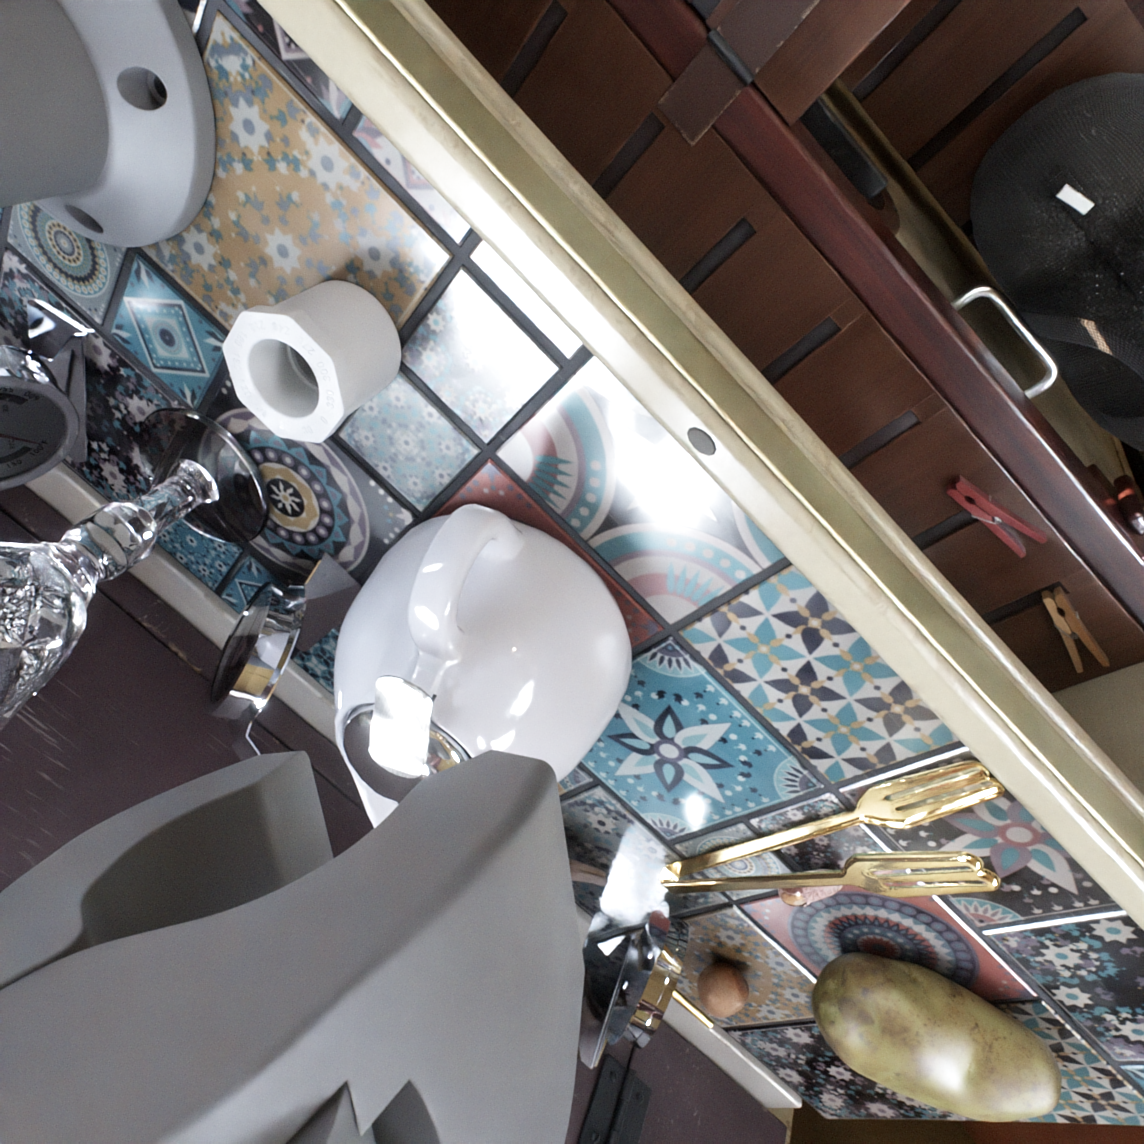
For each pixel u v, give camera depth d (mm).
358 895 119
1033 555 545
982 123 642
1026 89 621
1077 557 535
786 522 246
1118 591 537
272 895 122
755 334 526
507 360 266
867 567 250
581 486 286
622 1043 475
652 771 365
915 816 319
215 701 339
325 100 237
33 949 117
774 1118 522
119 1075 93
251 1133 91
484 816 143
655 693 334
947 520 557
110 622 404
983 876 264
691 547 284
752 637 298
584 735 285
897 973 361
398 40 218
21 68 216
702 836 380
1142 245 507
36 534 404
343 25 209
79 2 226
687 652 315
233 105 249
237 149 257
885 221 562
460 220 244
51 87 224
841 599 256
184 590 419
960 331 489
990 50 616
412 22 233
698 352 246
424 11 258
